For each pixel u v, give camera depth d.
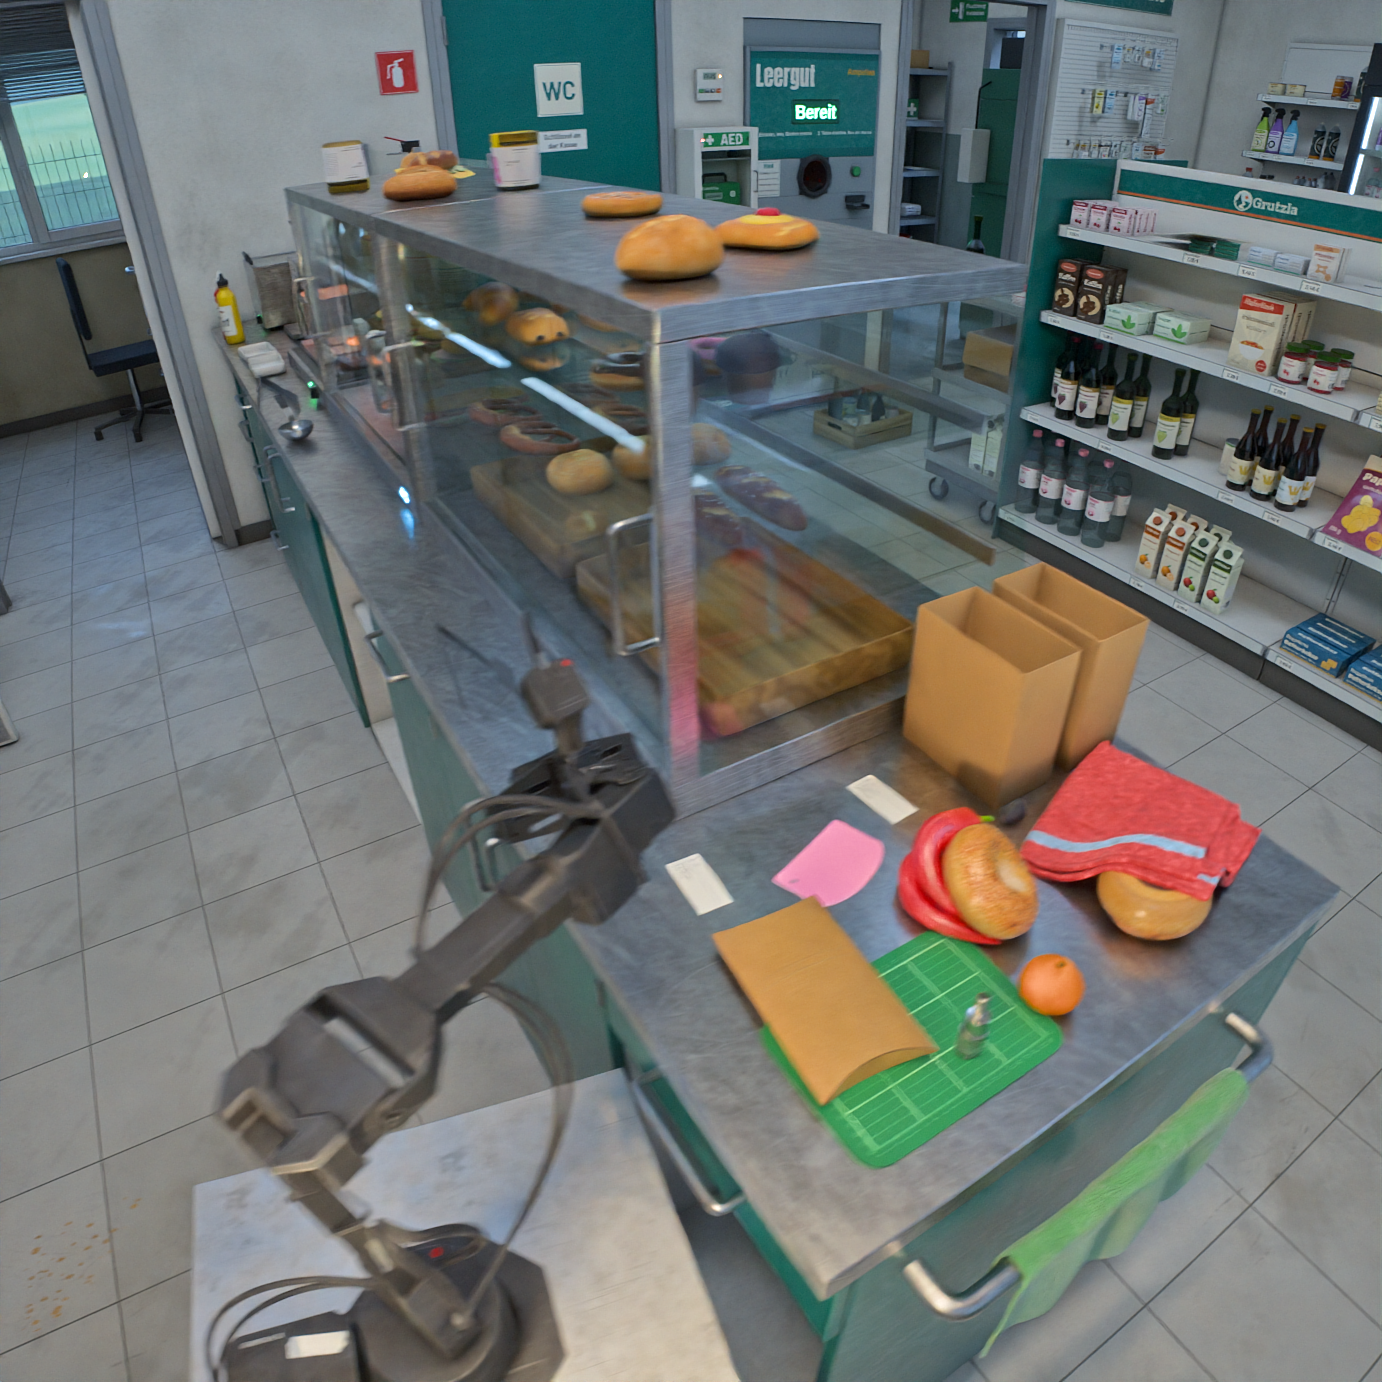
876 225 4.599
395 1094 0.516
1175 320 2.826
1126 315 2.900
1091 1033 0.819
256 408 2.427
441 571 1.573
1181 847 0.921
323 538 2.210
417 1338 0.713
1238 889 0.953
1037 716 1.011
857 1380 0.949
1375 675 2.499
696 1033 0.837
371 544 1.670
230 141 2.998
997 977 0.873
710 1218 1.437
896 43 4.106
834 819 1.064
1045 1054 0.801
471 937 0.614
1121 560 3.216
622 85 3.602
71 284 4.447
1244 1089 0.851
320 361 2.240
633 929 0.939
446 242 1.118
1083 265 2.990
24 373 5.138
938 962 0.891
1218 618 2.888
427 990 0.579
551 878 0.649
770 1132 0.754
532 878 0.648
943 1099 0.770
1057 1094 0.770
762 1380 1.232
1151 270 3.037
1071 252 3.095
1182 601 2.973
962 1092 0.775
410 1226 0.871
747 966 0.871
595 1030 1.151
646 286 0.812
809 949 0.875
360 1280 0.683
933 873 0.923
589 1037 1.201
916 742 1.161
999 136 5.318
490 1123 0.967
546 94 3.472
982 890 0.868
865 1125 0.753
